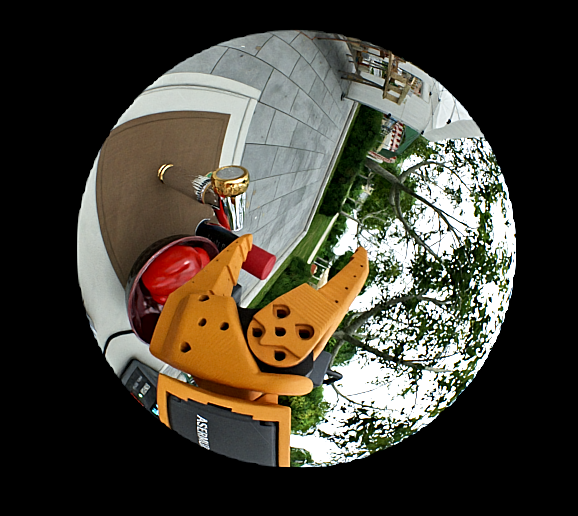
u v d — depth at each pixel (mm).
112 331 100
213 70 406
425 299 4690
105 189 67
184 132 138
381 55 949
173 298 59
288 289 4729
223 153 231
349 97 2368
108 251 98
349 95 2344
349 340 4919
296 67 900
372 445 1165
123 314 135
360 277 81
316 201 5411
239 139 244
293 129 1732
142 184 123
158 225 177
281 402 13449
